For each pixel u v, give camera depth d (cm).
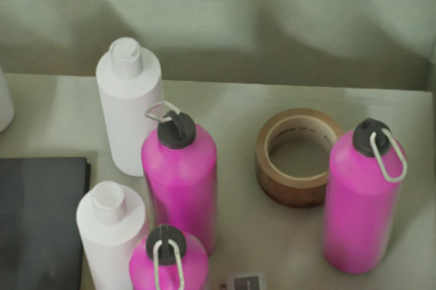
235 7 153.7
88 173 134.5
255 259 129.9
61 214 130.9
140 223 113.6
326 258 128.8
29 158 134.4
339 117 138.5
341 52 160.9
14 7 156.9
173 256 104.7
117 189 111.5
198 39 160.5
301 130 135.5
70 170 133.6
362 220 117.3
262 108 139.3
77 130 138.4
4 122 136.9
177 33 159.6
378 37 157.4
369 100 139.5
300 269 129.3
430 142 136.6
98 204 110.3
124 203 111.6
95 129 138.4
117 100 121.1
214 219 123.7
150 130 127.0
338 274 128.9
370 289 127.9
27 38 162.9
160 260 104.7
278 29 157.3
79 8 156.1
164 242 103.6
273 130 132.6
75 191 132.3
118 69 119.3
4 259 128.4
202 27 158.0
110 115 124.8
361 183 112.2
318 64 163.7
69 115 139.4
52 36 162.1
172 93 140.6
